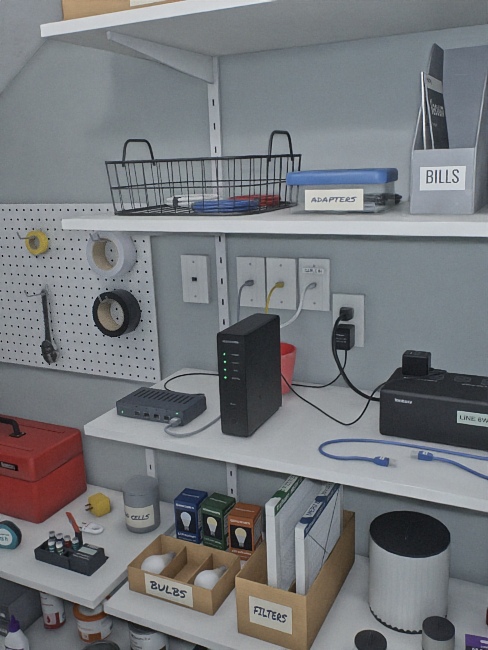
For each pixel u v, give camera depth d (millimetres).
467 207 960
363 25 1100
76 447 1762
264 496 1611
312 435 1185
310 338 1448
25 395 1908
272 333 1241
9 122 1681
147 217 1130
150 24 1025
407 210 1066
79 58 1538
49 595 1857
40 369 1853
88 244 1563
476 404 1077
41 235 1666
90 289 1669
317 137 1328
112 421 1286
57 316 1744
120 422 1280
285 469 1087
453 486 985
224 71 1383
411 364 1195
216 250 1486
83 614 1817
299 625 1207
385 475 1027
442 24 1118
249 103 1376
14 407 1943
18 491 1659
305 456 1103
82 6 1058
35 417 1912
